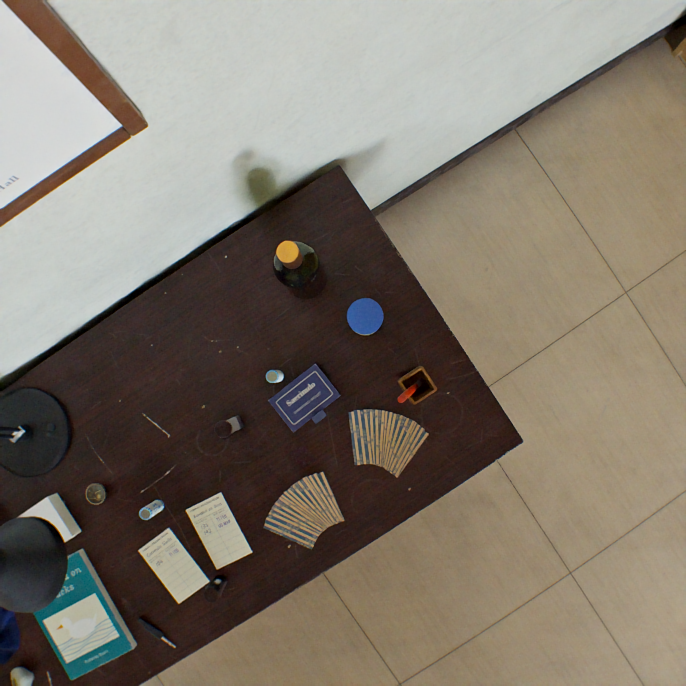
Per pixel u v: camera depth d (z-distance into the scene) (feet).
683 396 6.661
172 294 4.261
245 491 4.185
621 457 6.625
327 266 4.270
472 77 4.439
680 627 6.514
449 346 4.238
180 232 3.851
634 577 6.549
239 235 4.283
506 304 6.722
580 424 6.647
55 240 2.924
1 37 1.598
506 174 6.804
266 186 4.034
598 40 5.493
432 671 6.497
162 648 4.122
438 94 4.357
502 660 6.502
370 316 4.025
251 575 4.152
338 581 6.557
